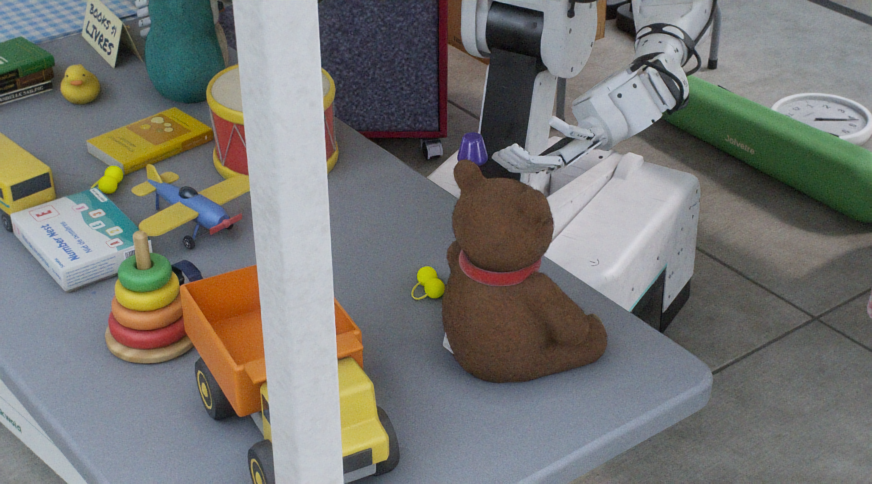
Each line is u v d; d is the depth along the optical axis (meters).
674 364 1.956
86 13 2.828
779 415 3.015
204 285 1.848
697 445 2.937
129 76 2.701
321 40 3.789
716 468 2.879
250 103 0.842
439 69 3.794
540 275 1.843
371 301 2.085
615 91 2.244
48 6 2.952
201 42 2.538
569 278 2.131
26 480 2.869
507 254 1.802
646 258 2.932
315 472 0.981
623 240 2.884
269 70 0.811
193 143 2.465
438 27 3.768
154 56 2.567
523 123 2.752
